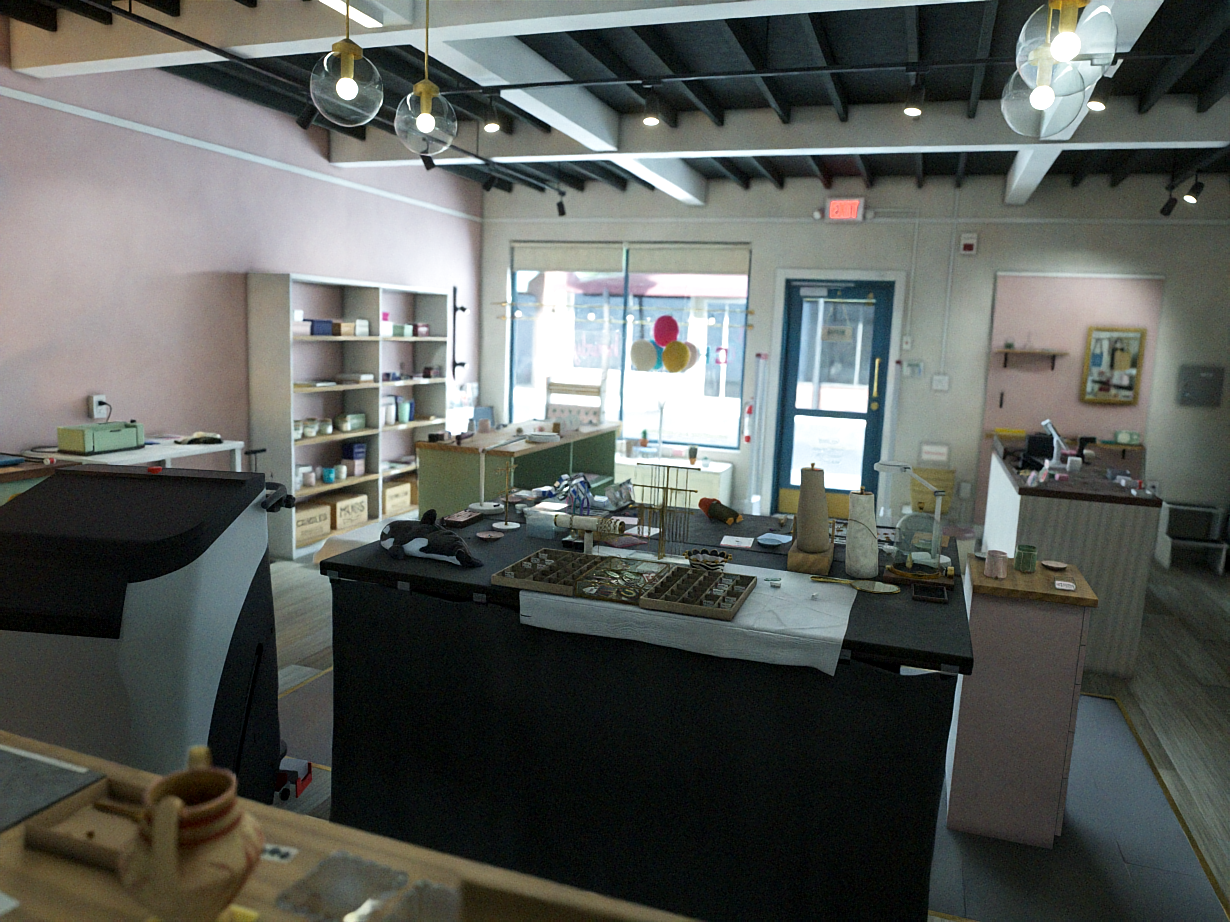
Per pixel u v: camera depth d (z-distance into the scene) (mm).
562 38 4164
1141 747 3565
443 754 2560
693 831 2317
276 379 5704
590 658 2356
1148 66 4153
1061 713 2751
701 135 5428
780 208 7600
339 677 2633
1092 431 6961
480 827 2530
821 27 3823
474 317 8590
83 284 4575
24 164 4210
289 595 5101
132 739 2181
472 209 8365
